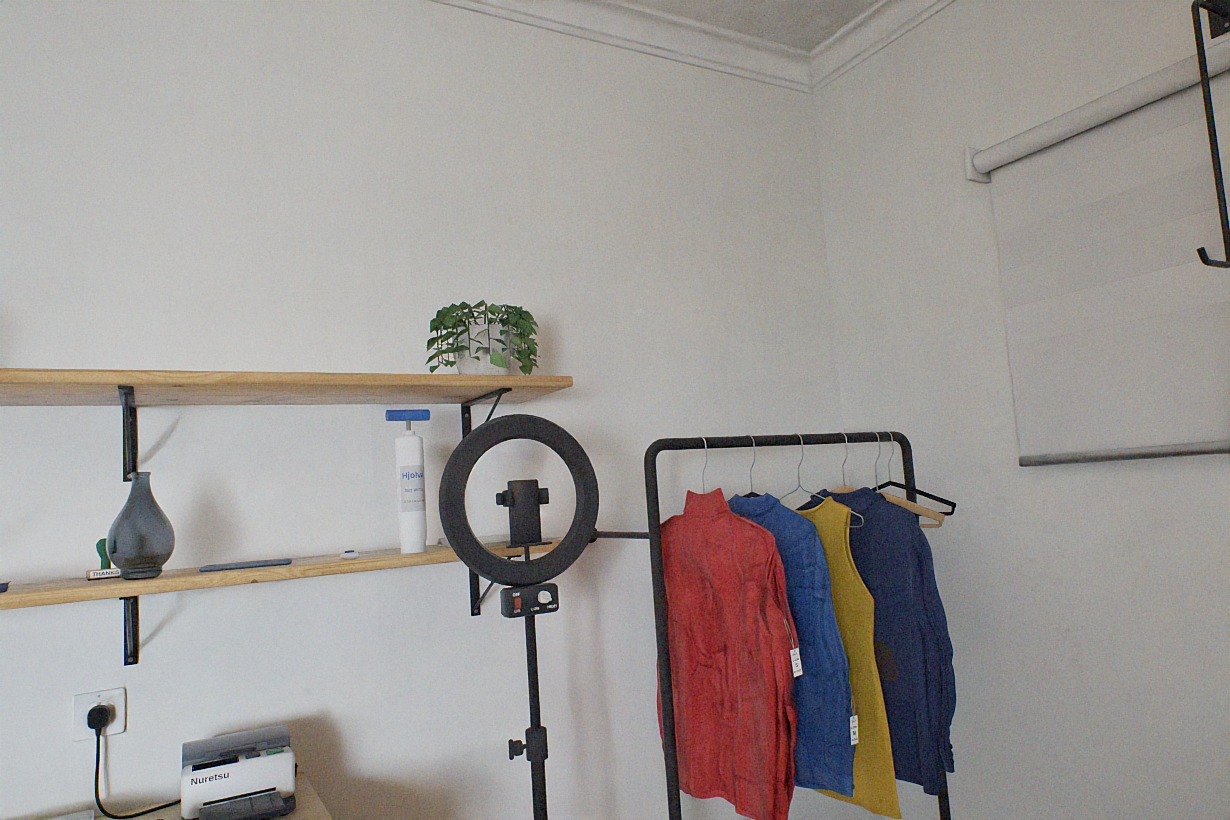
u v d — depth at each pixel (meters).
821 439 2.054
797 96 2.615
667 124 2.343
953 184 2.190
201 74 1.741
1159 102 1.728
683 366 2.269
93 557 1.545
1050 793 1.972
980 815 2.139
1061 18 1.931
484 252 2.014
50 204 1.579
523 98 2.120
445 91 2.014
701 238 2.355
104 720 1.496
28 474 1.512
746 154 2.479
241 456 1.690
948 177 2.203
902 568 1.922
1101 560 1.860
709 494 1.844
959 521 2.183
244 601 1.661
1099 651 1.866
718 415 2.309
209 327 1.690
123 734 1.536
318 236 1.820
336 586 1.751
